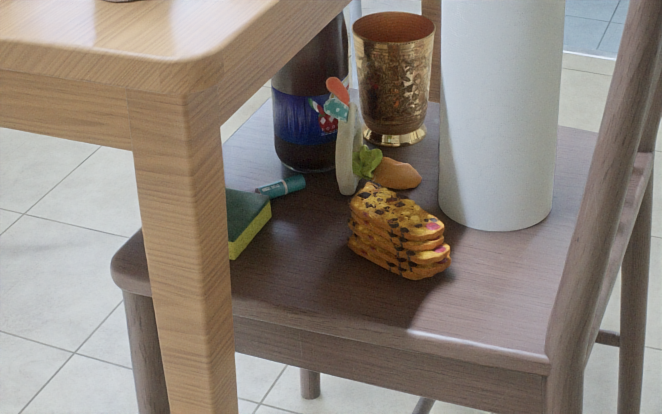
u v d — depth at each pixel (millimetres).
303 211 1135
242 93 877
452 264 1049
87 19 787
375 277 1036
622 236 1079
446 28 1034
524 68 1011
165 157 802
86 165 2182
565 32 2653
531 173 1068
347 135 1123
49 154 2225
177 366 900
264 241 1092
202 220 828
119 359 1681
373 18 1242
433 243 1006
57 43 755
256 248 1082
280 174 1198
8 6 817
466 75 1029
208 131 812
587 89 2394
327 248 1078
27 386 1630
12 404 1596
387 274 1039
